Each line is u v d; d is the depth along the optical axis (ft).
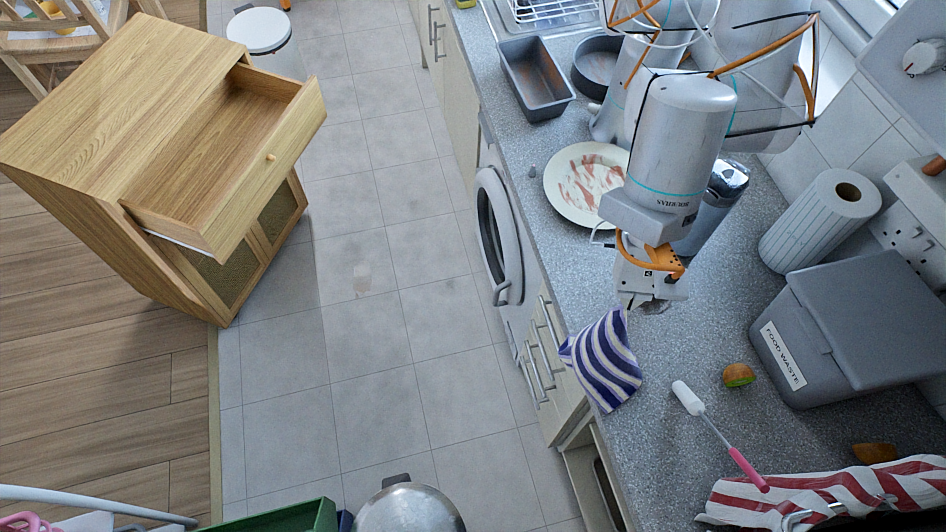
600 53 5.036
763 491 2.519
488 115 4.699
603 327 3.012
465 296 7.116
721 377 3.548
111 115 4.920
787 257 3.764
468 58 5.023
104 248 5.750
